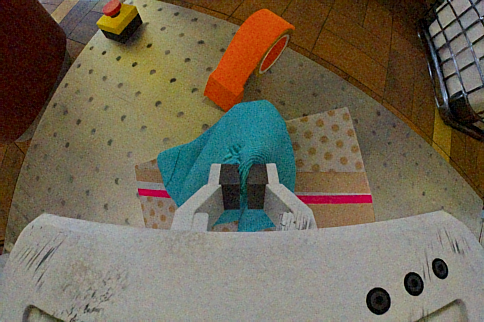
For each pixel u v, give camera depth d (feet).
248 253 0.185
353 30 4.342
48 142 0.985
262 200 0.327
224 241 0.196
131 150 1.060
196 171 0.544
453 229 0.186
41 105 2.610
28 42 1.770
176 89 1.140
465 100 3.346
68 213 0.950
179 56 1.173
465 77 3.304
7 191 2.727
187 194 0.610
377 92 4.112
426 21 4.298
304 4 4.276
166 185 0.826
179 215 0.248
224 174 0.319
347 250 0.185
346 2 4.526
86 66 1.090
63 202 0.974
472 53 2.858
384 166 1.259
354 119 1.279
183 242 0.191
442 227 0.193
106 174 1.021
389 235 0.194
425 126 4.211
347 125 0.731
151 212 0.846
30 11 1.583
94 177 1.008
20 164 2.891
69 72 1.067
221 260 0.178
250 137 0.401
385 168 1.237
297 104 1.212
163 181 0.833
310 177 0.742
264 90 1.200
